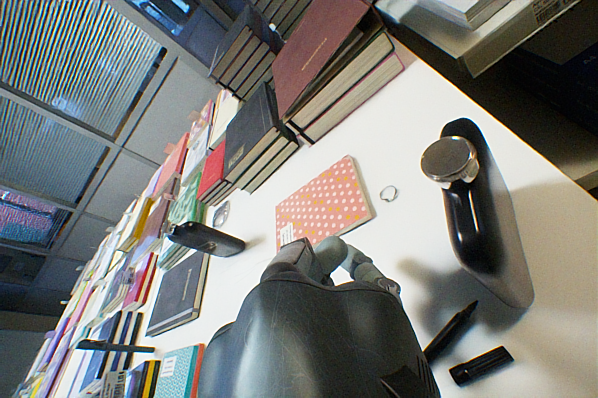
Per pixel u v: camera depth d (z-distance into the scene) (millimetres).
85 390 579
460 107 265
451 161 107
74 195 2595
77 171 2388
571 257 161
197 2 2451
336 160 372
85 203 2632
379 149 321
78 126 2018
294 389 69
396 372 79
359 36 331
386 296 96
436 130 273
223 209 571
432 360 184
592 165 498
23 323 4207
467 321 180
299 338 78
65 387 917
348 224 290
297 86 381
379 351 81
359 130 365
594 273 152
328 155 392
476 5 343
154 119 2066
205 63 1833
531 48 525
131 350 500
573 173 513
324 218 322
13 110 1918
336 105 386
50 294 3942
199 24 2203
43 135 2095
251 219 476
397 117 322
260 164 478
